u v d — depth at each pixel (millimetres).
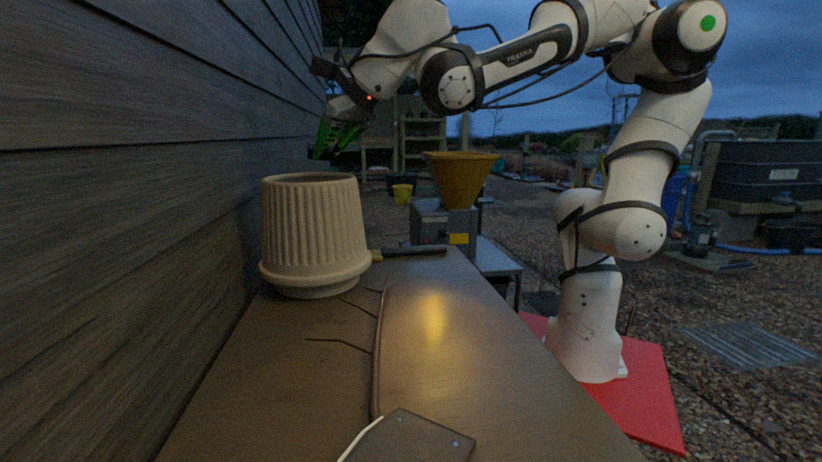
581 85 580
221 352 516
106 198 326
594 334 693
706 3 507
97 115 315
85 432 285
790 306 2095
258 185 818
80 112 296
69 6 296
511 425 386
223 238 604
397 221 4133
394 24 548
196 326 496
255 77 834
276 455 350
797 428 1230
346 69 612
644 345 833
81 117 296
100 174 322
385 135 7978
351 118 643
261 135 862
